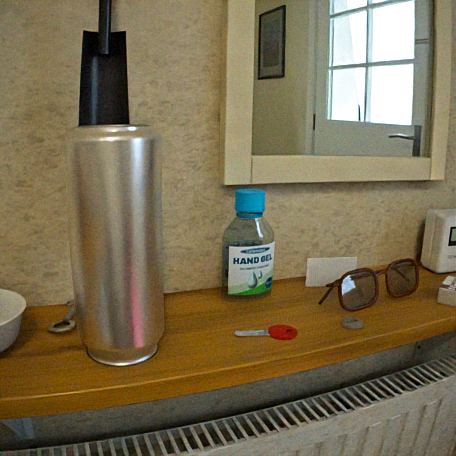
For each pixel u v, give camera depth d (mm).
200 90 419
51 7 351
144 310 309
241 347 350
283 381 544
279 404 552
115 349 307
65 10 356
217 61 418
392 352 605
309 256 510
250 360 331
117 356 313
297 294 458
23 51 352
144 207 293
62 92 374
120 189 281
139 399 300
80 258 296
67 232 407
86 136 273
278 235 489
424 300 441
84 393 284
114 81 353
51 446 453
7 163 372
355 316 406
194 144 430
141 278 302
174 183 433
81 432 462
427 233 529
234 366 323
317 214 500
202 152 435
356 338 365
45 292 412
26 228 392
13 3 338
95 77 348
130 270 296
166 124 416
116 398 294
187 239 452
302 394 561
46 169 386
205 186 445
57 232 403
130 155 278
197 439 445
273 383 539
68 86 375
